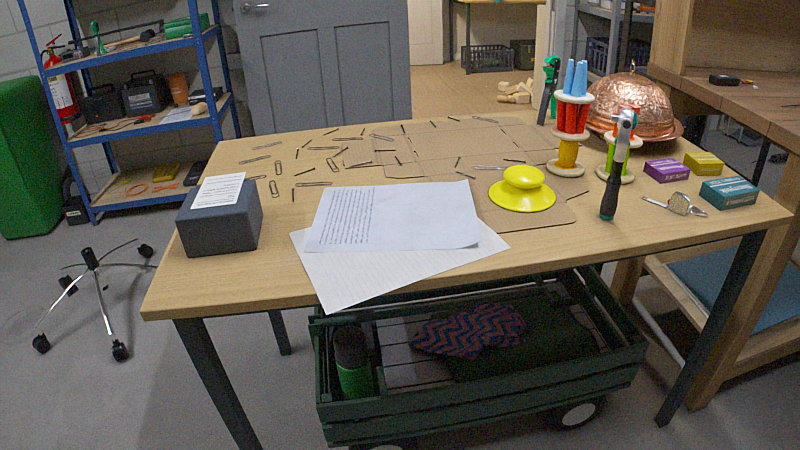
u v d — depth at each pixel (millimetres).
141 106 2210
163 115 2199
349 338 931
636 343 993
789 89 1022
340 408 912
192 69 2368
